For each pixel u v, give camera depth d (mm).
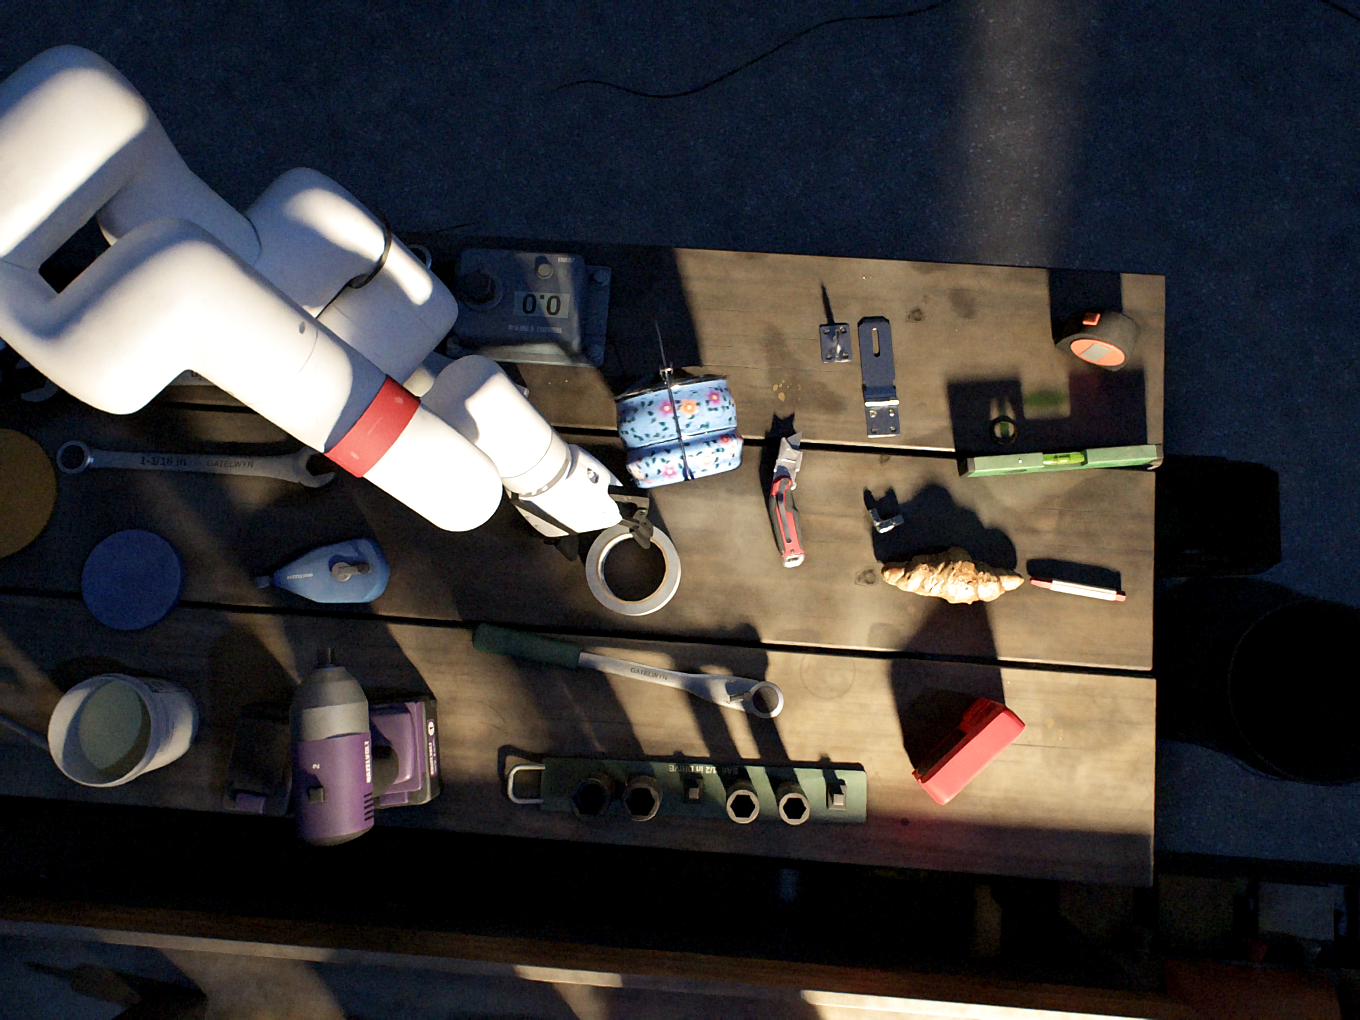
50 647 1146
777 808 1092
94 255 1173
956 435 1143
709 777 1099
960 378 1152
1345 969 1578
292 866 1605
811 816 1090
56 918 1016
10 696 1140
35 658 1145
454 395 824
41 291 633
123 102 613
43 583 1156
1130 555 1120
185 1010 991
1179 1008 988
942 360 1155
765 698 1077
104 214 688
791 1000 967
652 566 1136
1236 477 1870
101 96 598
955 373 1152
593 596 1134
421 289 843
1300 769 1599
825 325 1165
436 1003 1026
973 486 1135
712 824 1097
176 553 1147
